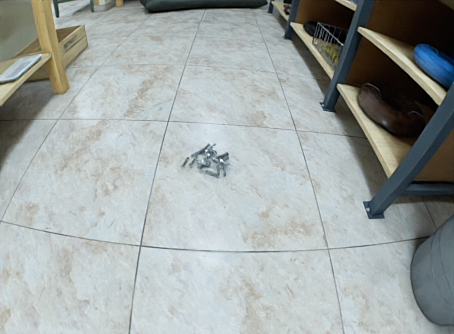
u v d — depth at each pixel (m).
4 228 0.439
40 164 0.596
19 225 0.457
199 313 0.416
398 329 0.400
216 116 0.829
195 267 0.481
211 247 0.517
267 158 0.722
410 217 0.627
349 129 0.884
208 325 0.402
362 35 0.709
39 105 0.785
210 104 0.874
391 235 0.579
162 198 0.586
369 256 0.533
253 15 1.920
